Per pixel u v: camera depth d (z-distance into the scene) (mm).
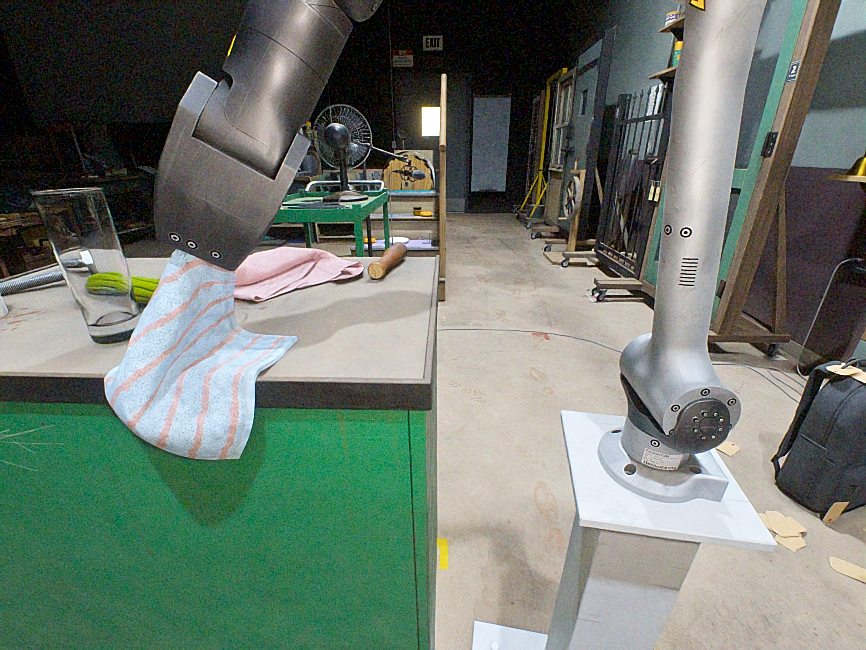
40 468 389
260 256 585
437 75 6329
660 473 377
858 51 1722
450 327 2473
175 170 262
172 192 268
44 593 486
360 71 6338
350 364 359
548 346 2220
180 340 321
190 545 431
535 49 6133
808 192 1991
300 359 368
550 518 1170
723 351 2147
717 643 853
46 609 502
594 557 422
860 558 1025
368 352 380
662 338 344
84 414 357
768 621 891
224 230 289
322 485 384
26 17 6089
